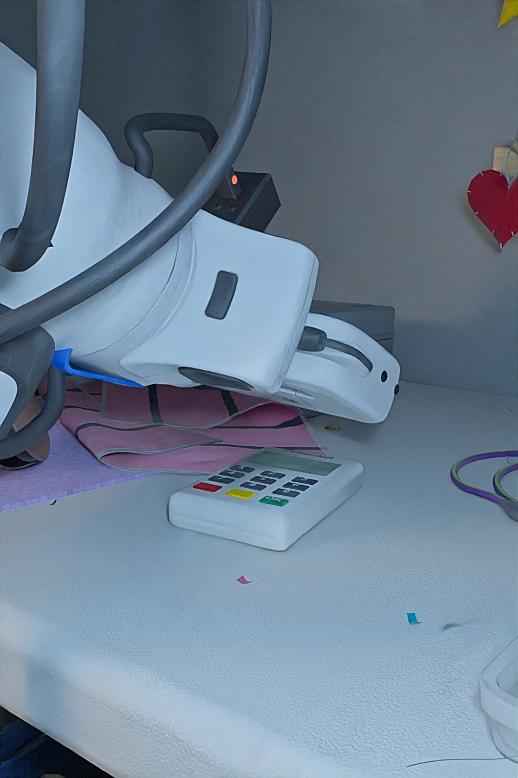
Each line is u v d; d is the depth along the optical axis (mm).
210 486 369
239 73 944
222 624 276
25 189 227
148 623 275
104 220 257
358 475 418
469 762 205
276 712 225
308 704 229
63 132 131
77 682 252
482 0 757
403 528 378
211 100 976
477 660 257
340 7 850
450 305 821
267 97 924
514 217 570
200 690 234
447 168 802
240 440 535
